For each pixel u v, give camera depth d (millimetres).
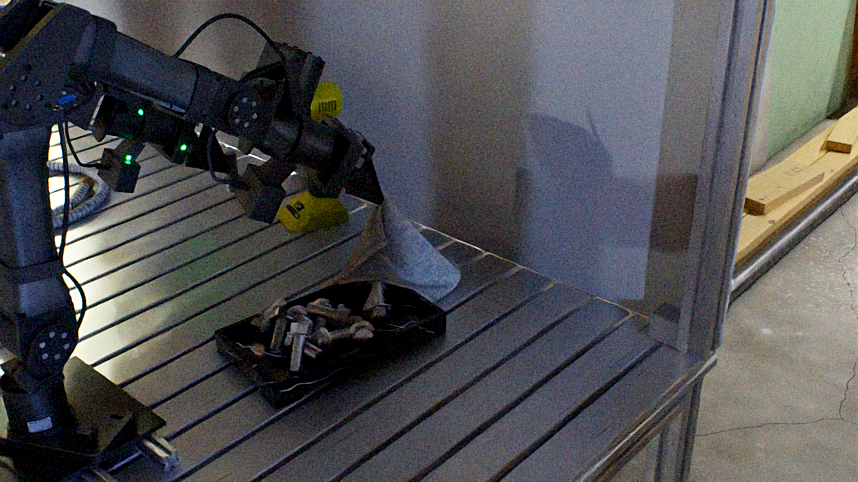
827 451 2199
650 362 1172
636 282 1249
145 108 1437
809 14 3623
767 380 2435
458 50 1311
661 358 1179
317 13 1480
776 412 2324
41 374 976
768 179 3210
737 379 2441
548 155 1271
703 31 1056
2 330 981
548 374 1156
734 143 1036
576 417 1083
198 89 1012
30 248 935
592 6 1141
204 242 1457
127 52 944
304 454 1035
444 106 1368
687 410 1211
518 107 1276
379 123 1476
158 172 1684
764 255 2878
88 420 1033
